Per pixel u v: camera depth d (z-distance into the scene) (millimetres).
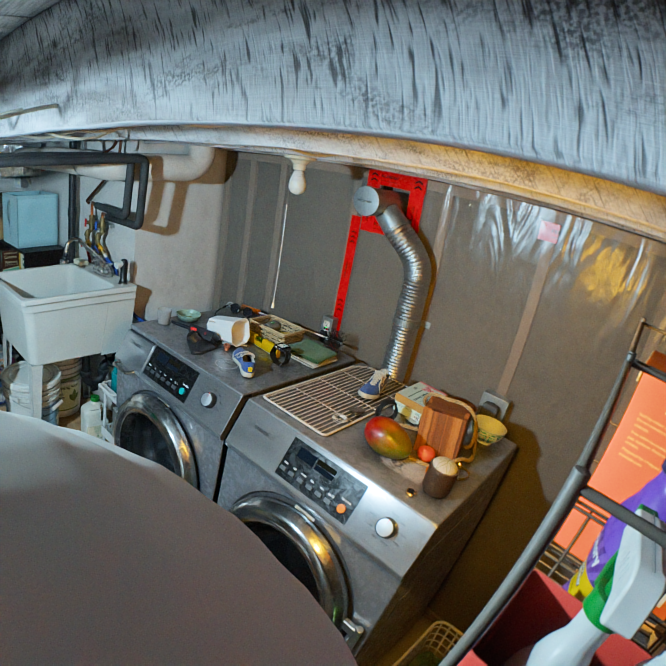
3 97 953
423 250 1453
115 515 85
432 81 246
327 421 1348
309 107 340
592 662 246
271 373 1623
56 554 70
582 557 439
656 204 358
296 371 1647
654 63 128
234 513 1439
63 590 64
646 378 357
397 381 1585
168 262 2397
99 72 598
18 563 66
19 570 65
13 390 2318
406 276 1520
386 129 290
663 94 130
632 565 172
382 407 1317
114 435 2070
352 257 1806
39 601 61
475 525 1380
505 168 527
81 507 84
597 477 422
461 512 1061
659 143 141
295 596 100
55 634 57
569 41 163
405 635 1667
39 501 81
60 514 80
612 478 403
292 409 1383
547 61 179
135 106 545
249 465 1430
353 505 1118
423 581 1197
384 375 1489
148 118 530
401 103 272
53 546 72
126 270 2220
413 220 1523
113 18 535
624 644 224
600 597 194
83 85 647
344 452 1206
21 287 2474
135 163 1916
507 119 213
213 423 1539
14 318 2211
